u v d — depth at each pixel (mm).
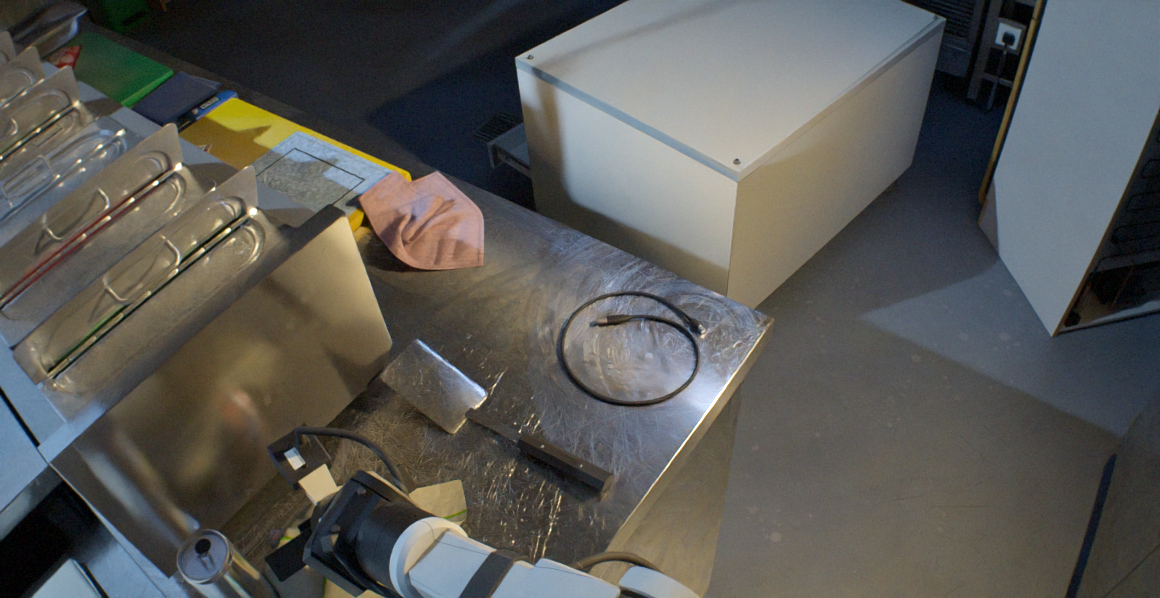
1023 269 2187
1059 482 1763
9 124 1013
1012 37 2586
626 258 1140
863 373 2055
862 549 1709
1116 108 1656
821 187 2030
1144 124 1563
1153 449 1362
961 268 2294
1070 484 1755
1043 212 2045
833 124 1889
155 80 1611
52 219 808
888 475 1836
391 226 1207
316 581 811
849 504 1793
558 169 2211
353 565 509
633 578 395
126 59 1709
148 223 886
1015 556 1647
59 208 801
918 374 2037
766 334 1038
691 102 1854
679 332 1037
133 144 1007
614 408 961
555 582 405
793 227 2027
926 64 2159
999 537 1686
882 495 1800
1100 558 1382
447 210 1240
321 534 527
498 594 417
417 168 1326
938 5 2715
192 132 1439
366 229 1225
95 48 1784
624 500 872
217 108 1492
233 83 1597
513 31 3485
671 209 1917
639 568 399
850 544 1721
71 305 682
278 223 858
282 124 1425
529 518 864
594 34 2117
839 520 1766
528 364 1017
